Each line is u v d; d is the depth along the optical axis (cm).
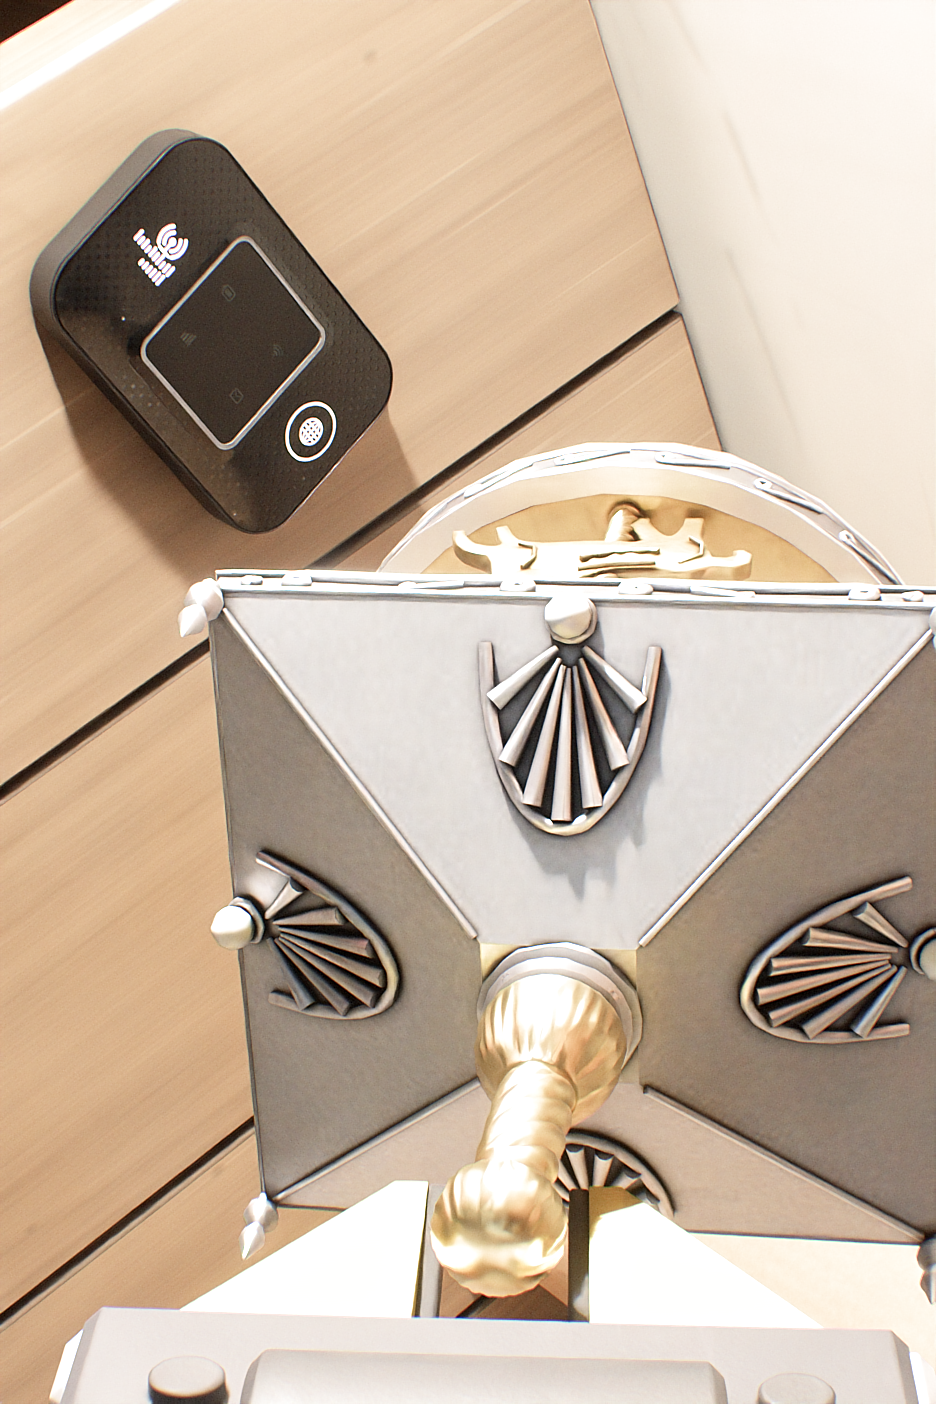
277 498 75.7
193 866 79.9
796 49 75.7
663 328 83.8
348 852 31.6
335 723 31.2
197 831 79.5
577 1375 20.7
